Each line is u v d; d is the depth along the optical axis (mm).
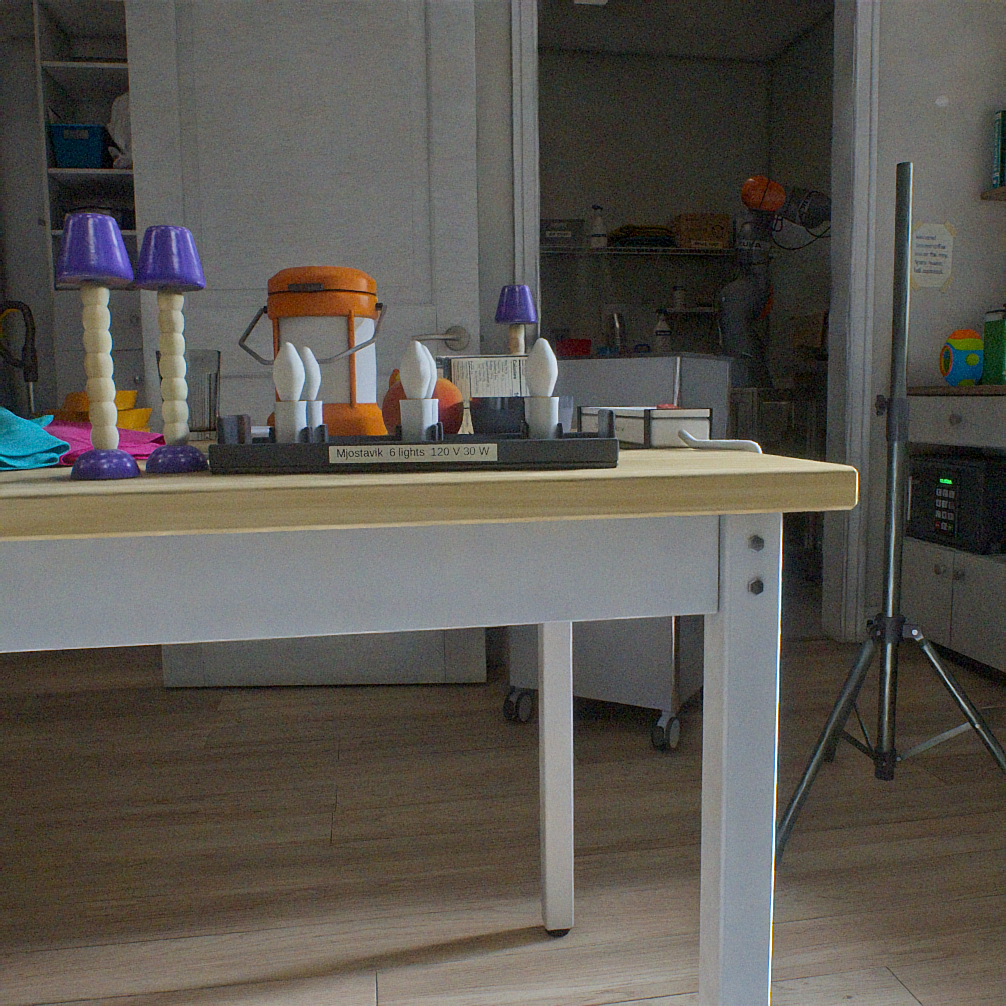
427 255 2366
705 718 661
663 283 5394
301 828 1678
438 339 2321
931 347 2803
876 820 1669
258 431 771
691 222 5121
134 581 561
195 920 1379
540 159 5192
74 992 1208
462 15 2285
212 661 2478
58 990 1212
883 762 1621
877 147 2700
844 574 2832
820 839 1603
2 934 1342
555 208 5239
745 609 620
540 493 551
